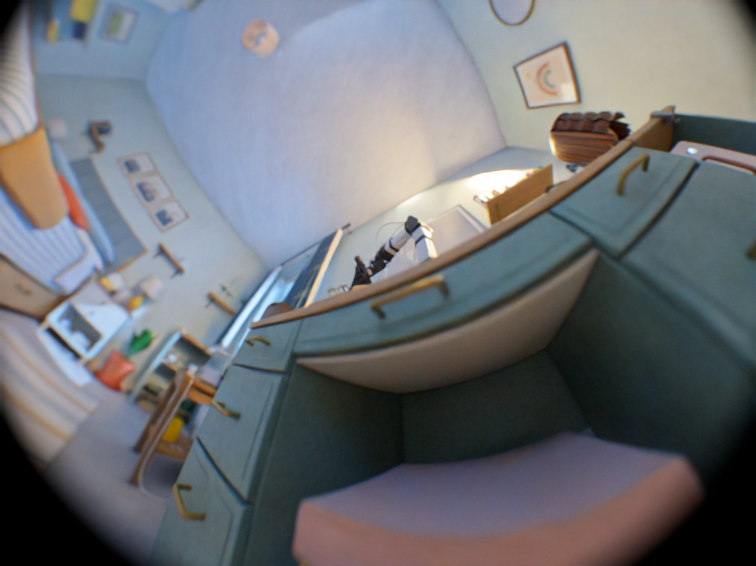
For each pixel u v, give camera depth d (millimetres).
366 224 1930
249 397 158
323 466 109
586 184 152
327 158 1648
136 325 487
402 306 207
